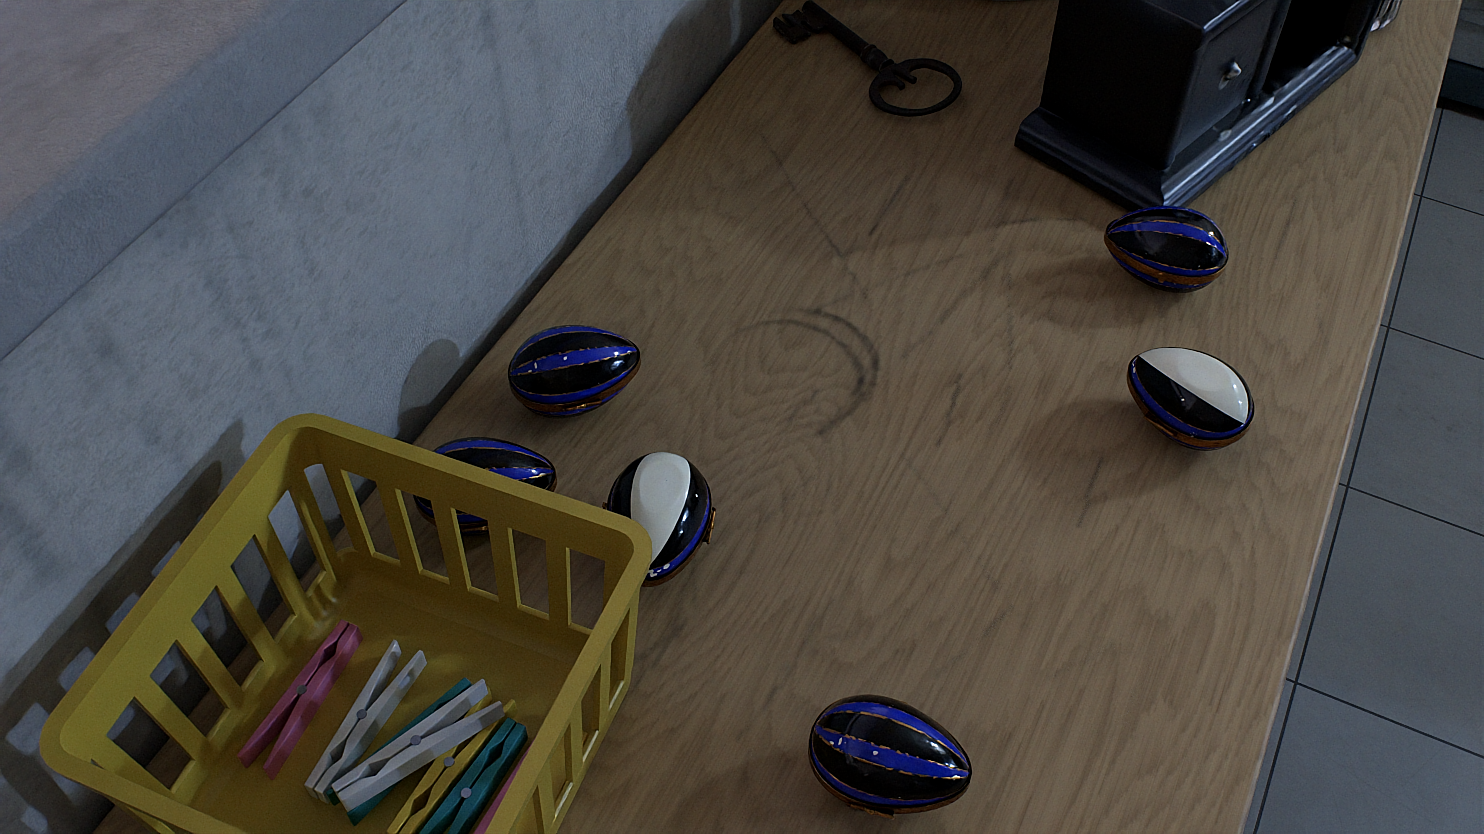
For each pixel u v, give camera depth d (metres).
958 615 0.605
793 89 0.846
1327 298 0.732
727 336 0.712
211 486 0.554
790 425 0.674
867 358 0.703
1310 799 1.388
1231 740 0.566
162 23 0.467
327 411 0.612
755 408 0.681
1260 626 0.602
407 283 0.636
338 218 0.569
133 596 0.532
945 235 0.762
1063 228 0.766
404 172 0.601
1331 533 1.600
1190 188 0.767
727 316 0.722
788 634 0.599
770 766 0.559
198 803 0.540
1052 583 0.616
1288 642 0.596
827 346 0.708
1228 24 0.711
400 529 0.573
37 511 0.468
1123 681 0.584
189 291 0.501
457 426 0.673
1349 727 1.439
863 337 0.712
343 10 0.505
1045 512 0.641
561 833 0.540
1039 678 0.585
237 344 0.537
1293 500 0.646
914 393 0.688
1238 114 0.800
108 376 0.477
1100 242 0.759
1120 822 0.544
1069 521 0.638
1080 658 0.591
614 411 0.680
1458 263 1.895
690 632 0.599
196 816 0.440
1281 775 1.405
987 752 0.563
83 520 0.491
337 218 0.568
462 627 0.596
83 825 0.553
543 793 0.487
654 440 0.668
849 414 0.679
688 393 0.687
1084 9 0.740
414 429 0.690
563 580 0.552
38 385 0.448
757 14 0.912
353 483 0.655
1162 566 0.622
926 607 0.608
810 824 0.543
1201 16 0.698
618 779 0.555
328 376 0.603
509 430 0.672
